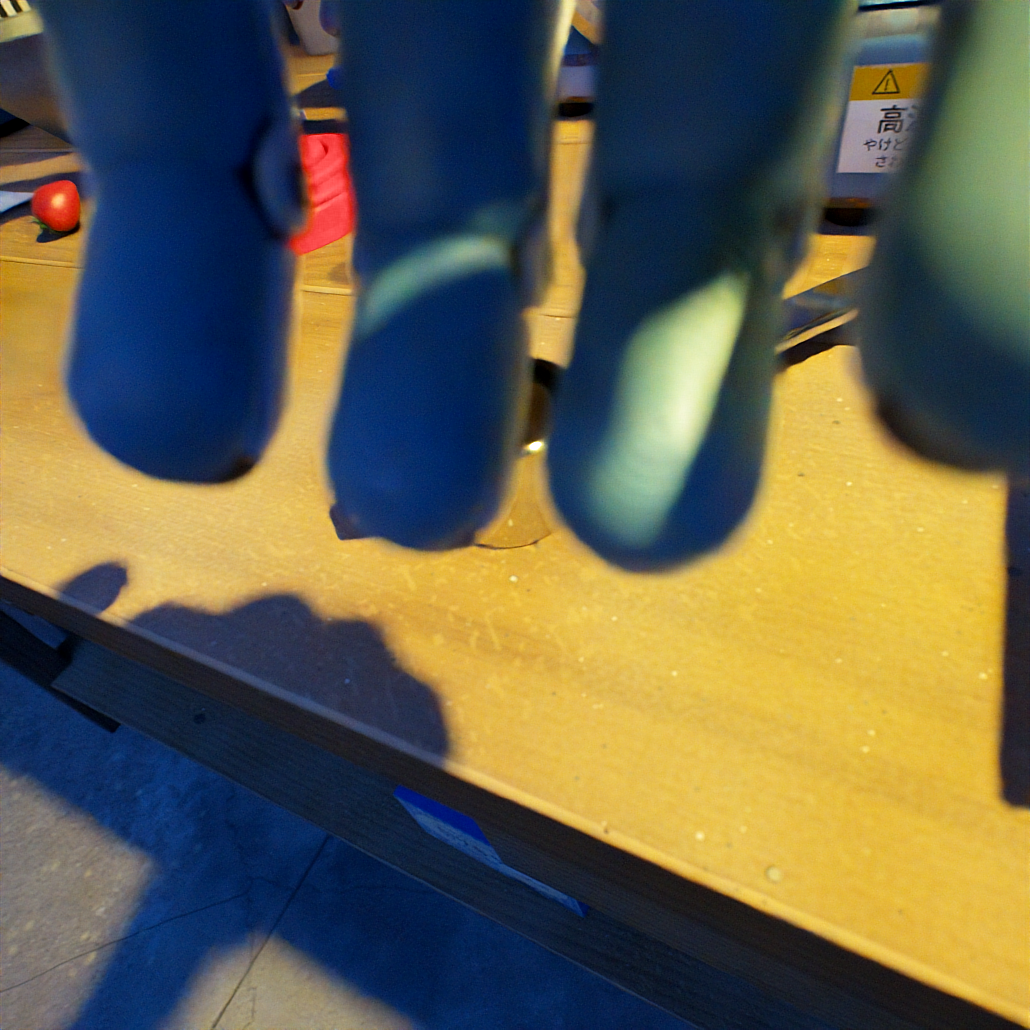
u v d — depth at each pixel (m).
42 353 0.273
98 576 0.175
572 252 0.255
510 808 0.124
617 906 0.214
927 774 0.109
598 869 0.129
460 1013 0.757
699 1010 0.596
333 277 0.276
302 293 0.270
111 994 0.831
